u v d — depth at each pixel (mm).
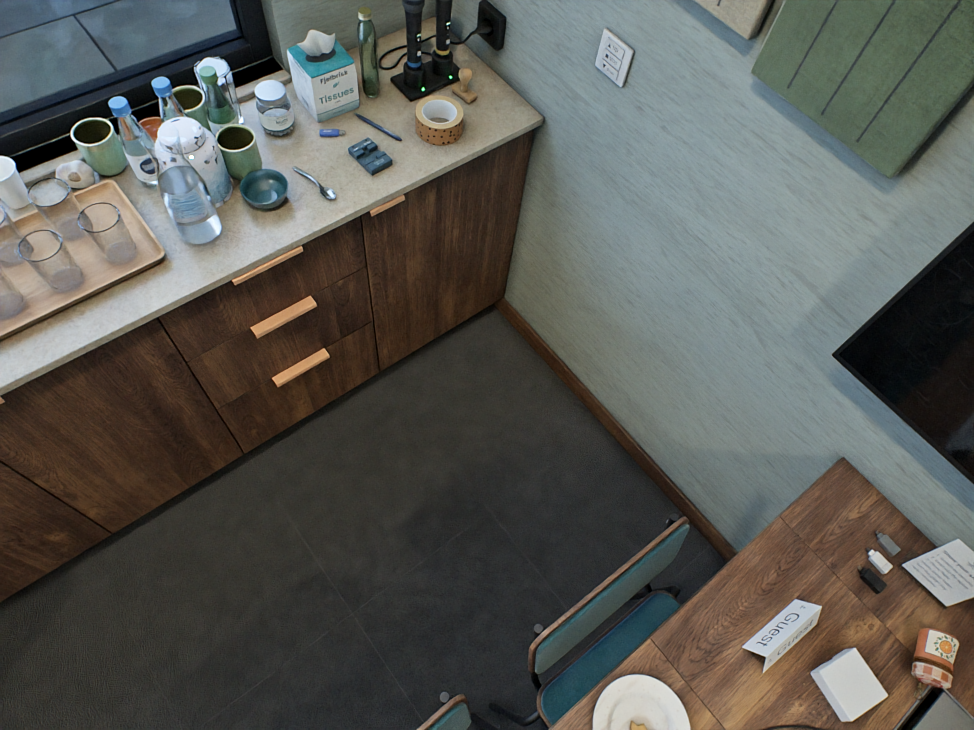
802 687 1209
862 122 1000
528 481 2130
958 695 1227
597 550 2044
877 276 1150
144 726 1722
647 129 1398
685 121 1307
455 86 1645
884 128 979
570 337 2131
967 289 974
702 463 1900
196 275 1339
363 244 1610
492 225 1924
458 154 1561
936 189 996
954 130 935
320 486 2062
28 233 1343
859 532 1360
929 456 1260
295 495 2041
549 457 2175
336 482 2072
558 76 1532
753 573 1300
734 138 1236
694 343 1645
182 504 1998
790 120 1127
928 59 886
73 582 1869
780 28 1025
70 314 1272
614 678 1188
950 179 973
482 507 2076
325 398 2059
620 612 1963
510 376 2305
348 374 2038
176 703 1752
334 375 1987
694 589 2015
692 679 1199
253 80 1596
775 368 1465
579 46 1429
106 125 1391
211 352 1534
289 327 1658
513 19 1553
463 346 2345
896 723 1195
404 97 1636
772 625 1245
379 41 1727
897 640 1264
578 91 1505
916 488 1325
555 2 1418
